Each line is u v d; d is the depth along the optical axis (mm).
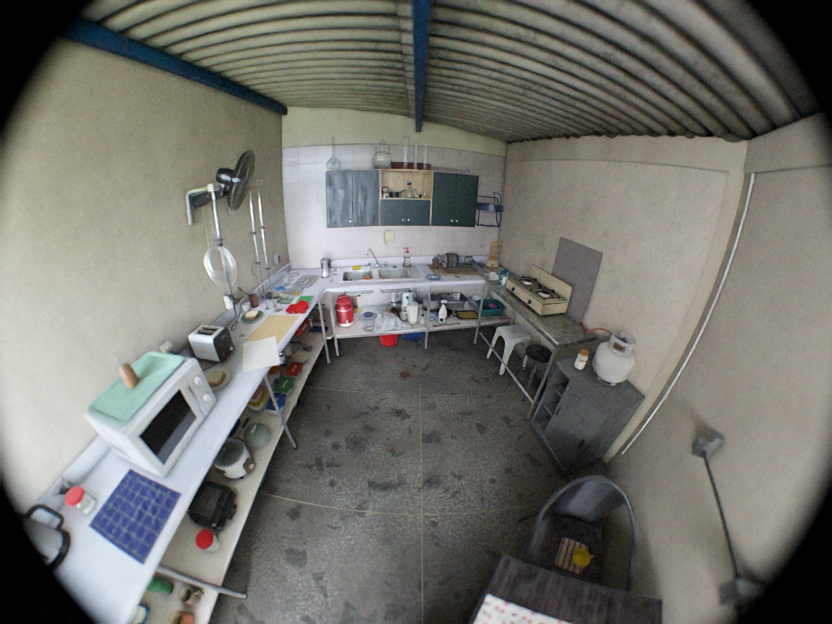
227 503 992
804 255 330
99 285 701
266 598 784
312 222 2861
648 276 1382
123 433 532
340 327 2994
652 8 316
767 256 514
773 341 446
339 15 720
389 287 2764
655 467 977
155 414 684
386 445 1967
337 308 2921
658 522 713
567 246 2185
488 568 1072
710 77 410
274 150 2247
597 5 396
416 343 3348
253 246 2175
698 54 364
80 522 337
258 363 1450
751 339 567
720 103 500
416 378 2750
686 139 890
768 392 419
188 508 879
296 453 1788
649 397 1348
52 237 442
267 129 2019
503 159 2983
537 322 2082
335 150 2553
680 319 1149
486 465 1800
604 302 1814
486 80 1267
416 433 2097
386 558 1140
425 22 587
